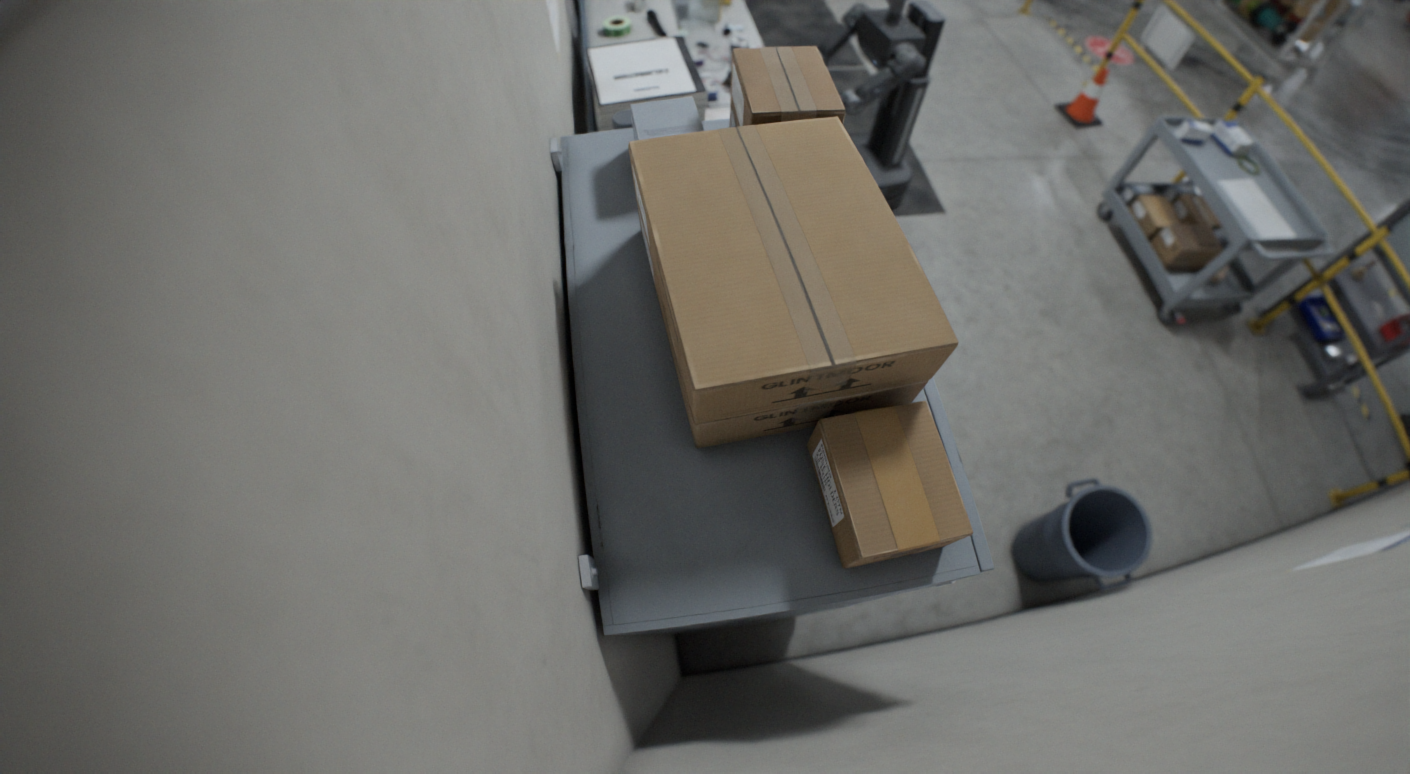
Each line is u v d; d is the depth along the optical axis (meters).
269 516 0.172
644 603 0.712
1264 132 3.895
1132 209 3.071
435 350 0.355
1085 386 2.850
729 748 0.708
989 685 0.812
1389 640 0.357
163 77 0.132
